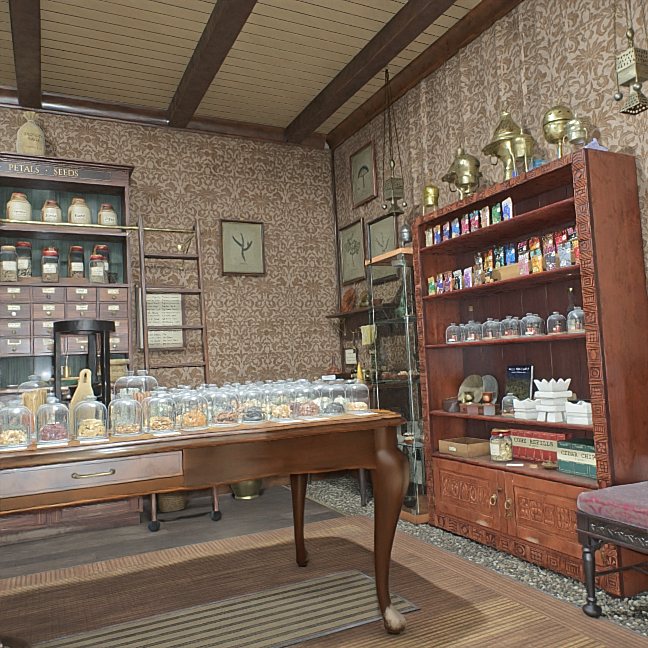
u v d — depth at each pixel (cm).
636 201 245.3
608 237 235.4
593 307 230.0
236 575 264.6
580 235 235.4
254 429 177.5
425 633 200.0
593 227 231.9
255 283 465.7
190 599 239.6
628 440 230.3
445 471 318.2
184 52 359.4
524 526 266.1
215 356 446.4
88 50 352.2
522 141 276.9
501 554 278.4
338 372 469.9
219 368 446.5
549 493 252.1
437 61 367.6
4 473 152.2
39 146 383.7
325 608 223.4
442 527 319.6
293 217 486.3
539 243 294.7
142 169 433.6
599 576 229.4
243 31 340.0
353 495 417.4
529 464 280.3
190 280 442.9
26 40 317.4
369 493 420.2
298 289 482.4
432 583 244.1
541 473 258.1
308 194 494.4
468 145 344.3
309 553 290.5
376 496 203.0
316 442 193.2
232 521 359.9
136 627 214.8
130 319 397.5
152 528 345.0
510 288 297.5
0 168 368.9
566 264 245.8
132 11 316.1
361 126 458.7
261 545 307.2
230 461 179.0
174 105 412.5
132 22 326.1
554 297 286.4
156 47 352.4
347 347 487.4
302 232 488.5
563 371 281.9
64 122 412.3
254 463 181.8
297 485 271.9
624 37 252.7
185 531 342.7
